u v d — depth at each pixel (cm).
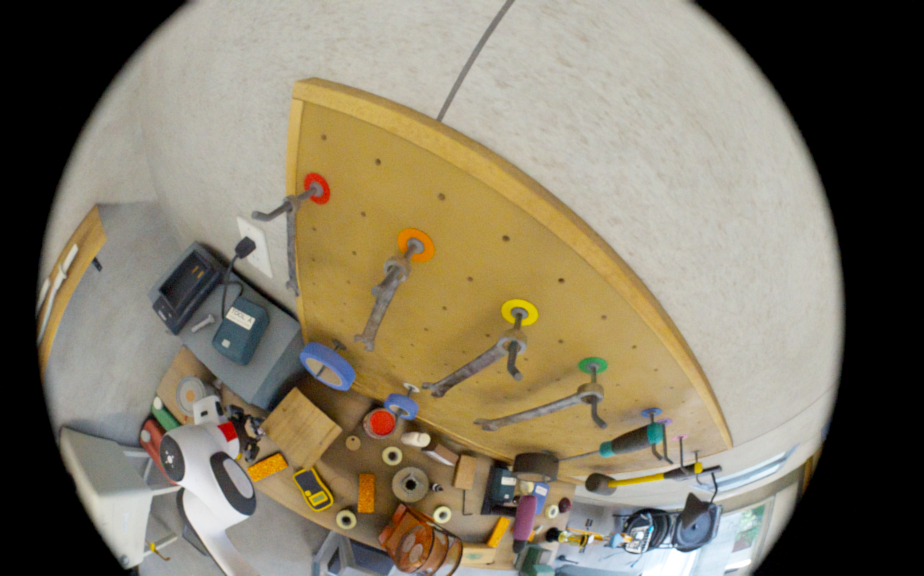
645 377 20.8
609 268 14.6
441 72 10.9
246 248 31.0
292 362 51.9
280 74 11.9
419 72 11.1
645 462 40.2
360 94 11.9
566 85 9.0
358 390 69.5
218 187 26.3
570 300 18.3
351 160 15.7
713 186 8.0
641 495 93.3
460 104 12.4
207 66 9.0
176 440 18.1
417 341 32.1
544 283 18.1
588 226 14.8
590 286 16.5
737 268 10.1
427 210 17.2
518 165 14.4
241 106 14.7
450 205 16.2
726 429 20.3
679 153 8.3
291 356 49.3
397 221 18.9
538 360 25.7
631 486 75.2
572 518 160.4
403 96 12.8
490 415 43.4
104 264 24.0
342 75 12.0
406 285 24.5
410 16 7.6
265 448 53.0
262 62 10.5
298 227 23.6
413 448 70.9
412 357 36.3
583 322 19.3
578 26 5.4
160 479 60.1
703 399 18.5
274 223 28.4
